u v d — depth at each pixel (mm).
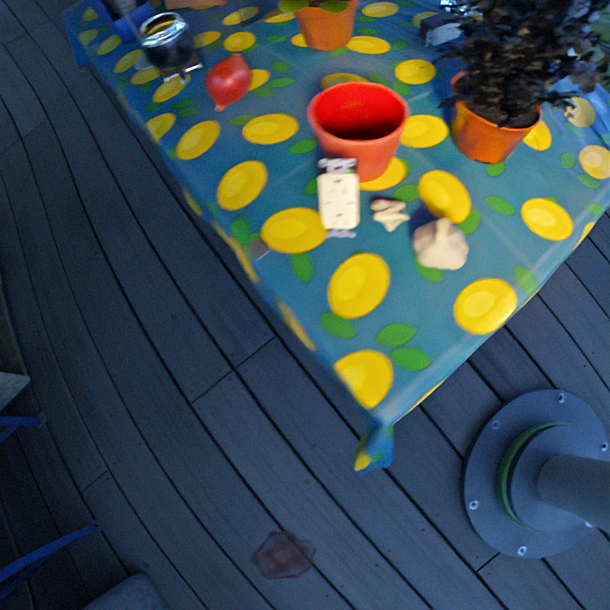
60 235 1389
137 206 1369
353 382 394
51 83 1760
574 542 867
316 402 1114
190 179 484
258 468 1076
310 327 413
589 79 245
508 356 1094
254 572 982
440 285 411
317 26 476
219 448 1107
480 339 392
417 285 414
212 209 467
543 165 443
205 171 483
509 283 404
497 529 912
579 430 877
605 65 254
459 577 922
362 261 427
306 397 1121
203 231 1302
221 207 464
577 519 809
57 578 1009
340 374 413
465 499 951
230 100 491
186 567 997
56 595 994
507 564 913
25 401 1199
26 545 1048
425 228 391
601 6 242
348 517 1022
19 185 1530
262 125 497
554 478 770
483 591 899
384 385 389
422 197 442
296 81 518
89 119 1592
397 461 1046
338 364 400
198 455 1098
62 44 1867
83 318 1270
